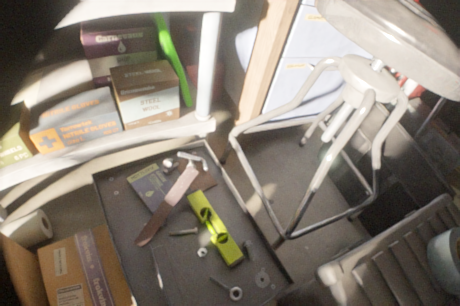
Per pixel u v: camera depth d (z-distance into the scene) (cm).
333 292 32.5
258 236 60.5
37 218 52.8
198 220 58.8
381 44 27.7
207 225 57.1
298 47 61.2
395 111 49.3
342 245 81.7
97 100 54.3
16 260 42.8
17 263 42.8
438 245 35.8
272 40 55.3
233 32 78.6
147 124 62.9
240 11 70.8
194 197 59.2
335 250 79.9
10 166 46.6
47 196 64.6
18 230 49.8
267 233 77.0
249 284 53.6
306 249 77.4
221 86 98.1
